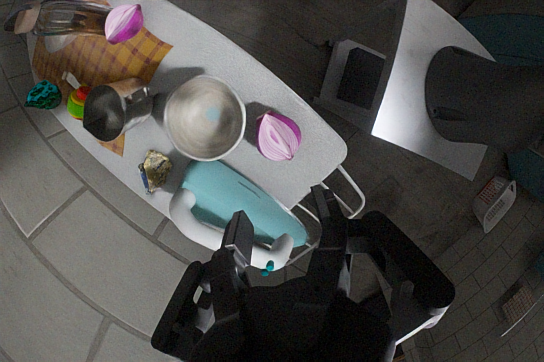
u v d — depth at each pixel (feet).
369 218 0.293
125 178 1.254
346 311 0.201
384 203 4.696
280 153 1.006
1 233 0.395
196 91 0.880
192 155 0.935
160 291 1.194
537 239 2.344
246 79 0.958
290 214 1.337
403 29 0.872
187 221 0.861
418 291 0.176
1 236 0.388
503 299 2.702
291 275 2.413
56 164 1.025
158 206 1.364
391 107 1.154
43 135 0.985
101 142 1.102
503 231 3.817
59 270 0.700
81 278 0.803
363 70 2.394
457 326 3.618
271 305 0.247
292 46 3.108
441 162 1.320
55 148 1.069
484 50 0.772
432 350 3.764
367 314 0.190
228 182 1.079
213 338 0.227
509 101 0.458
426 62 0.962
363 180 4.403
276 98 1.007
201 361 0.198
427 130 1.205
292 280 0.273
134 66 0.879
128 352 0.727
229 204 1.048
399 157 4.088
